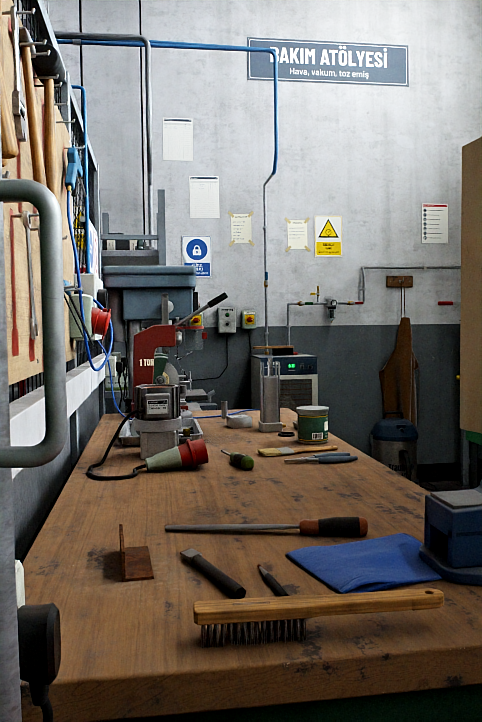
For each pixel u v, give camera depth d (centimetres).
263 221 462.2
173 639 67.4
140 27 445.4
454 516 81.1
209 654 64.2
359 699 68.1
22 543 126.1
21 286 110.9
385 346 479.6
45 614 42.5
